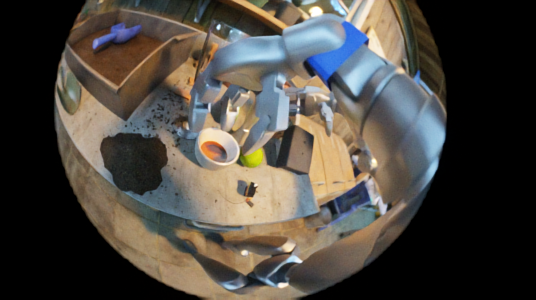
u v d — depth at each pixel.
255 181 0.242
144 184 0.115
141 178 0.116
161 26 0.373
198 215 0.134
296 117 0.490
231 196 0.190
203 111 0.165
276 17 0.378
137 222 0.312
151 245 0.224
